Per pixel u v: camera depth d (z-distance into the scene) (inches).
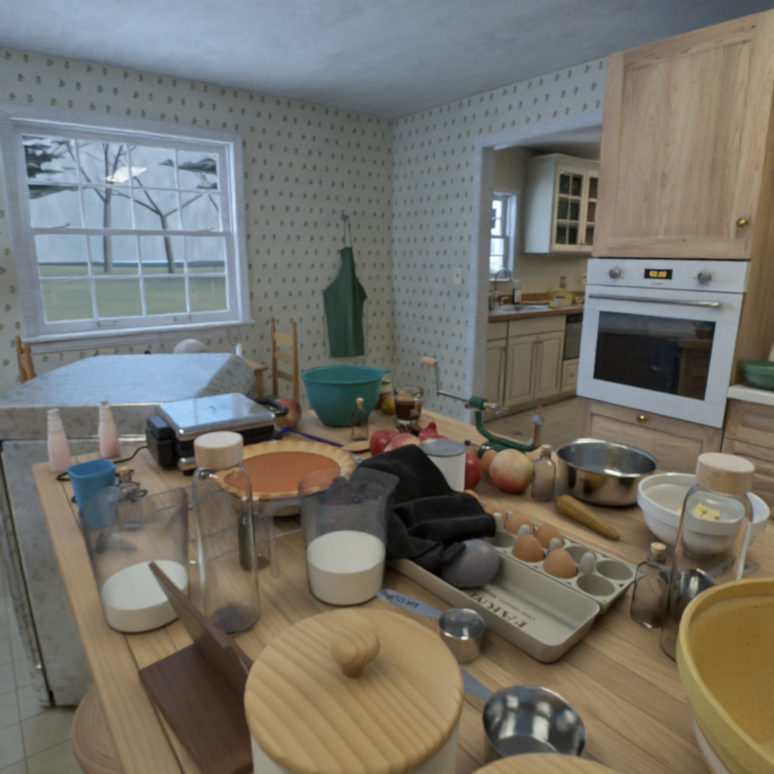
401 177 153.90
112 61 104.36
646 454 38.11
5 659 68.30
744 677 18.78
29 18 83.62
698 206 71.73
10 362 106.27
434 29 90.66
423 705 12.32
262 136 129.92
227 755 17.07
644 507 30.31
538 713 18.24
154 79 112.45
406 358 164.20
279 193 135.68
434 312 151.24
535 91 114.99
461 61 105.81
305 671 13.28
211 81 118.09
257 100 127.33
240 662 16.21
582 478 35.58
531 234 194.60
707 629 18.28
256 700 12.46
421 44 97.36
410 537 28.65
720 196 69.35
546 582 25.65
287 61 106.21
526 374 177.29
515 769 10.72
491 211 135.00
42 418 52.08
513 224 194.44
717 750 13.99
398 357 167.27
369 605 25.77
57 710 60.66
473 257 135.96
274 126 131.29
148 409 53.19
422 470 33.85
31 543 54.48
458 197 137.62
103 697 19.94
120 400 53.75
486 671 21.56
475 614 23.06
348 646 12.63
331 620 15.33
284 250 139.69
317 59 105.19
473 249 135.52
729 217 69.12
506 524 30.59
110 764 29.08
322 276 148.40
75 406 52.22
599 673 21.38
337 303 151.04
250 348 139.11
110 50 98.60
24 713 59.99
